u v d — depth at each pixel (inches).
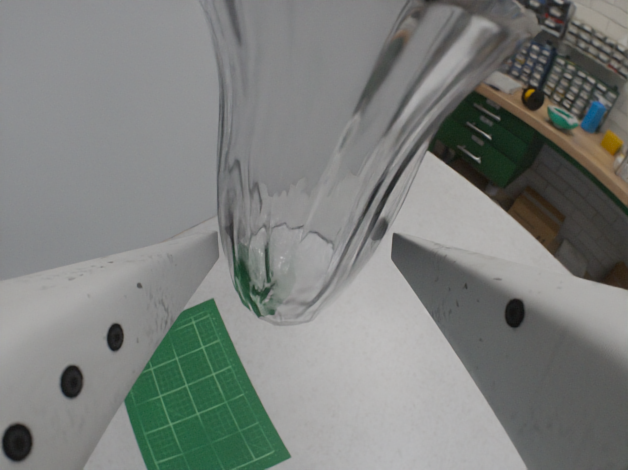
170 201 20.25
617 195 24.76
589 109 30.90
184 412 14.33
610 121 32.85
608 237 41.13
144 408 14.11
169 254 2.64
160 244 2.96
